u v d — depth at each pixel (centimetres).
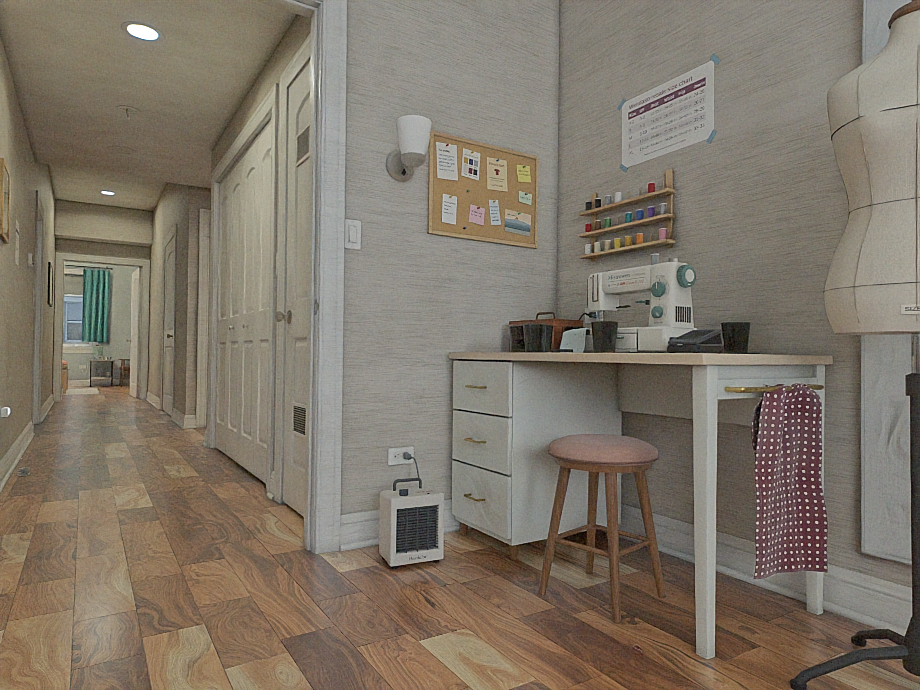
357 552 222.1
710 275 214.7
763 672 141.6
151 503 291.6
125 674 138.0
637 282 198.1
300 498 268.9
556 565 210.6
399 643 153.0
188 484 333.7
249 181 376.4
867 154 130.4
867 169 131.7
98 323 1261.6
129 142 465.4
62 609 172.3
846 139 133.7
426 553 209.2
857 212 135.7
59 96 383.9
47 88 372.7
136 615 168.4
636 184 244.5
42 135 453.9
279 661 143.8
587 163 268.8
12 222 366.3
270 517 268.2
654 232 236.2
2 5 284.7
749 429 201.2
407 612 171.2
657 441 233.1
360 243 231.3
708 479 147.7
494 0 266.9
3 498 300.4
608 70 259.1
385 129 238.0
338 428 224.5
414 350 243.9
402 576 198.6
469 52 259.6
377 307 235.3
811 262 185.2
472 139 260.0
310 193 228.2
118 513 273.4
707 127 217.0
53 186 773.5
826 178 182.0
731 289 207.7
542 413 220.9
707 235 216.1
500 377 217.4
